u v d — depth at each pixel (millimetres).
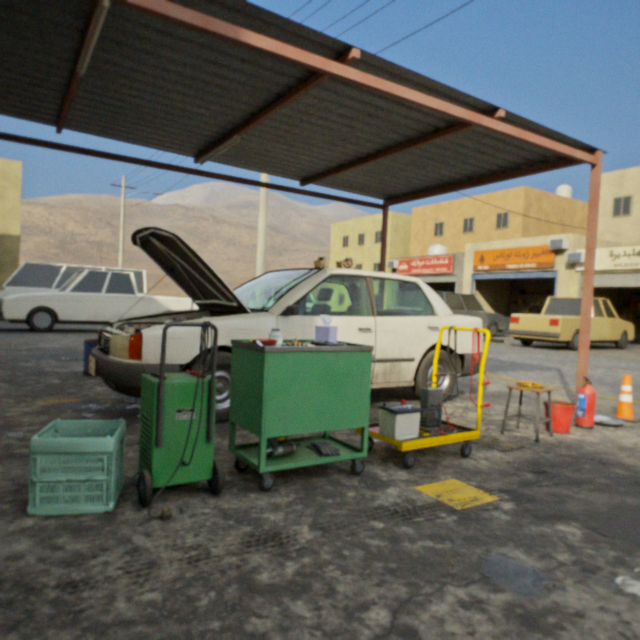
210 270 4257
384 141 5566
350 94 4422
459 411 5134
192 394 2520
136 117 5369
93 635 1503
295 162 6641
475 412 5120
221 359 4133
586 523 2491
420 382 5362
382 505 2597
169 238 4286
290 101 4487
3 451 3175
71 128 5815
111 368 3942
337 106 4699
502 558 2086
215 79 4300
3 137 5491
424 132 5278
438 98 4387
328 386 2838
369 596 1773
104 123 5574
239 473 2982
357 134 5403
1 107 5290
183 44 3749
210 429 2557
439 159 6072
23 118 5631
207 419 2570
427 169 6515
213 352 2530
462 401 5715
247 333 4231
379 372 5024
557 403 4584
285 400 2694
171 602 1684
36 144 5661
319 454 2978
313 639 1533
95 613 1607
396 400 5574
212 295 4882
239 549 2066
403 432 3324
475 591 1843
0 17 3579
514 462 3466
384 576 1912
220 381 4195
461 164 6212
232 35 3140
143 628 1544
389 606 1721
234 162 6795
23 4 3362
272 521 2347
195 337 4002
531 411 5314
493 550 2164
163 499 2541
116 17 3464
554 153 5596
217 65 4060
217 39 3659
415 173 6767
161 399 2414
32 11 3439
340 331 4735
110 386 4330
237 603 1697
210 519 2337
